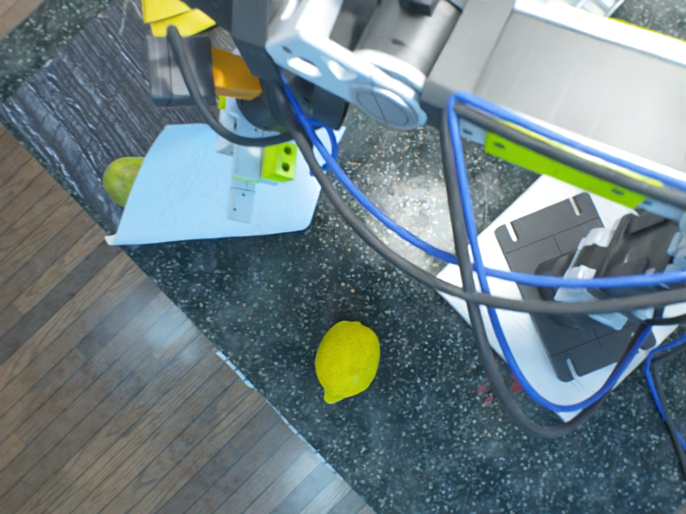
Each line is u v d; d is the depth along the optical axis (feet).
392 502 2.256
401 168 2.372
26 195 5.445
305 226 2.295
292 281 2.337
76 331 5.327
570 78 0.886
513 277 0.930
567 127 0.874
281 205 2.189
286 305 2.329
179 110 2.401
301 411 2.291
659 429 2.267
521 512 2.246
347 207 1.057
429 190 2.362
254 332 2.319
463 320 2.314
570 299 1.882
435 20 0.918
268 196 2.142
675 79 0.856
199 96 1.132
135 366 5.291
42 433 5.249
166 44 1.202
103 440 5.236
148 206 2.016
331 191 1.067
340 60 0.916
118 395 5.270
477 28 0.902
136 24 2.436
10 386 5.290
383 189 2.365
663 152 0.840
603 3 2.317
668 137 0.843
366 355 2.087
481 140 1.009
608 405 2.278
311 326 2.320
